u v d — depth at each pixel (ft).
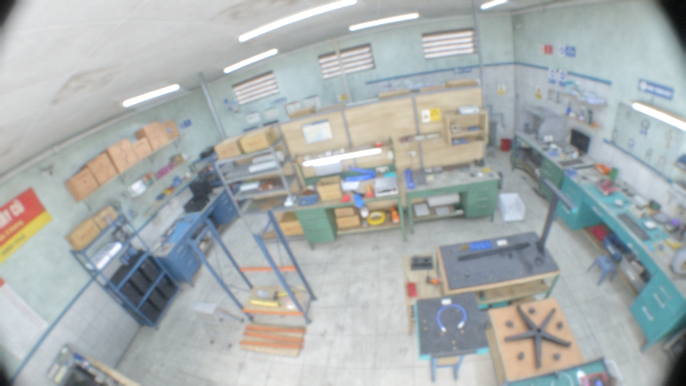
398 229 12.939
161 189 13.905
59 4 1.240
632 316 4.875
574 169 8.188
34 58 1.683
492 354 6.076
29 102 2.584
